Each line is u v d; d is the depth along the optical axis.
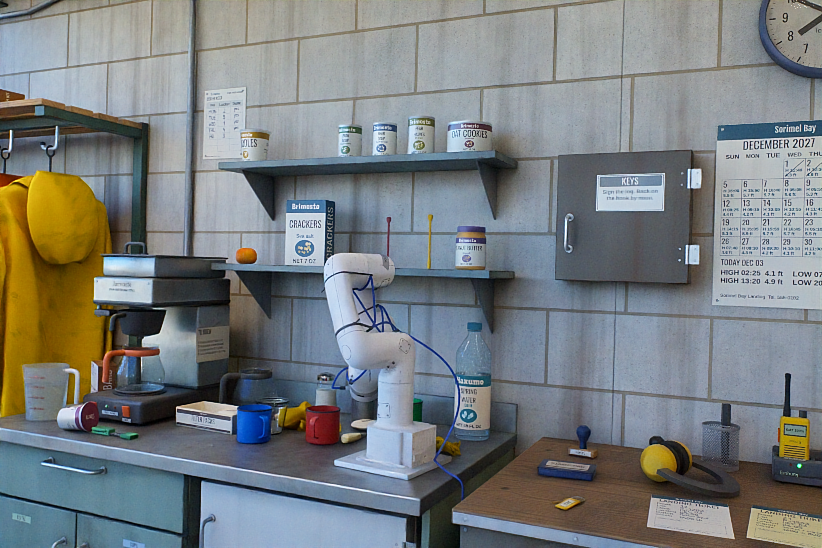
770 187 1.741
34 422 1.964
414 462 1.574
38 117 2.369
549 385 1.963
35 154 2.792
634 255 1.790
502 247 2.020
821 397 1.698
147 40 2.562
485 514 1.325
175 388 2.146
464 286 2.065
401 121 2.151
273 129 2.339
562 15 1.955
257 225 2.362
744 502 1.433
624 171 1.801
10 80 2.853
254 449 1.740
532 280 1.984
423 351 2.116
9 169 2.852
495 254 2.028
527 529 1.289
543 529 1.277
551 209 1.964
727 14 1.787
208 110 2.442
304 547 1.564
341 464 1.607
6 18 2.865
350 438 1.812
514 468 1.635
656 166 1.770
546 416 1.965
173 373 2.161
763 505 1.417
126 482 1.765
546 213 1.969
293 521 1.576
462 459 1.700
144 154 2.541
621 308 1.886
